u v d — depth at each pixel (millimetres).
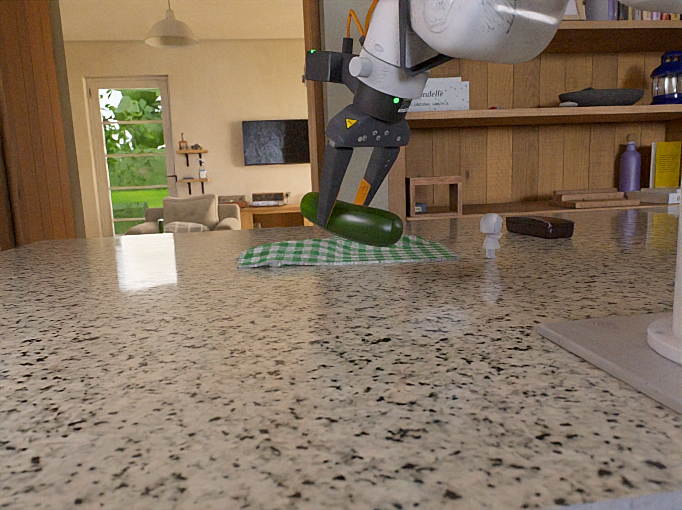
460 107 1652
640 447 265
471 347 421
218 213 5251
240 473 256
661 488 232
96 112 6445
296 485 245
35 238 1677
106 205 6625
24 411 336
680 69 1762
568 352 402
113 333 499
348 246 910
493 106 1854
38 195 1716
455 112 1620
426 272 731
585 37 1744
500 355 401
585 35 1716
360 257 855
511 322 484
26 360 433
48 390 368
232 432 298
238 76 6485
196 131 6524
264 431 297
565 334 416
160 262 910
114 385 373
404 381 359
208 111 6505
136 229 4448
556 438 277
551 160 2036
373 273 739
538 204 1882
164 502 236
